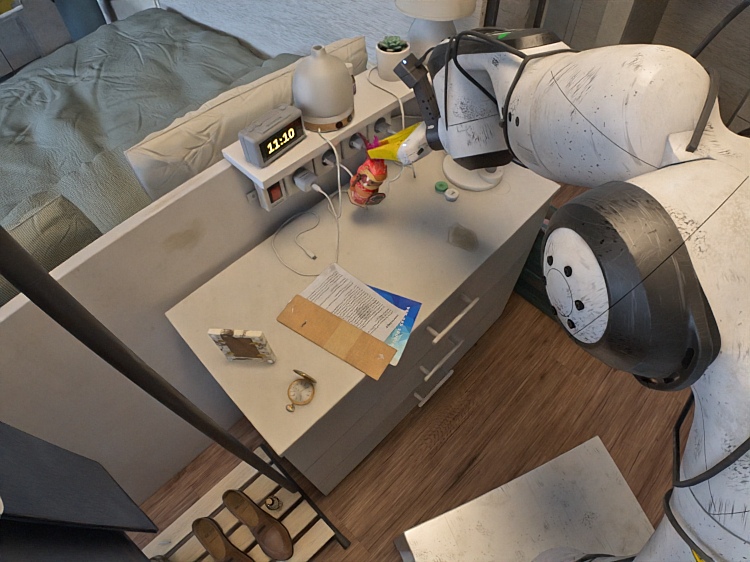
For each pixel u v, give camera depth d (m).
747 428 0.178
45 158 1.380
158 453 1.216
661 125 0.226
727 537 0.195
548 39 0.350
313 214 1.021
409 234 0.977
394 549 1.240
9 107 1.607
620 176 0.264
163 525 1.283
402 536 0.695
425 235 0.974
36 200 1.105
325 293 0.892
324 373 0.794
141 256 0.773
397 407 1.223
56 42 2.996
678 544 0.237
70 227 0.717
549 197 1.035
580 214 0.213
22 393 0.729
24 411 0.754
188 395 1.158
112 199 1.098
